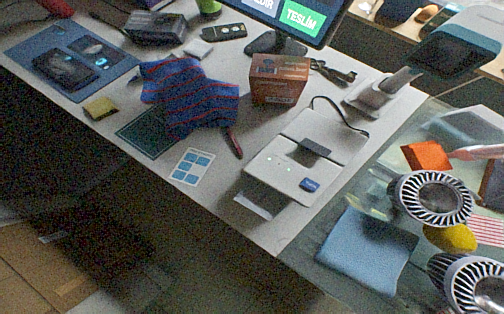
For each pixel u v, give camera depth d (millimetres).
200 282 1042
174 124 288
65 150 1256
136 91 317
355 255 243
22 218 866
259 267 1063
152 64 301
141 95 312
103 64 329
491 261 199
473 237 208
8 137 1282
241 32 343
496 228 257
